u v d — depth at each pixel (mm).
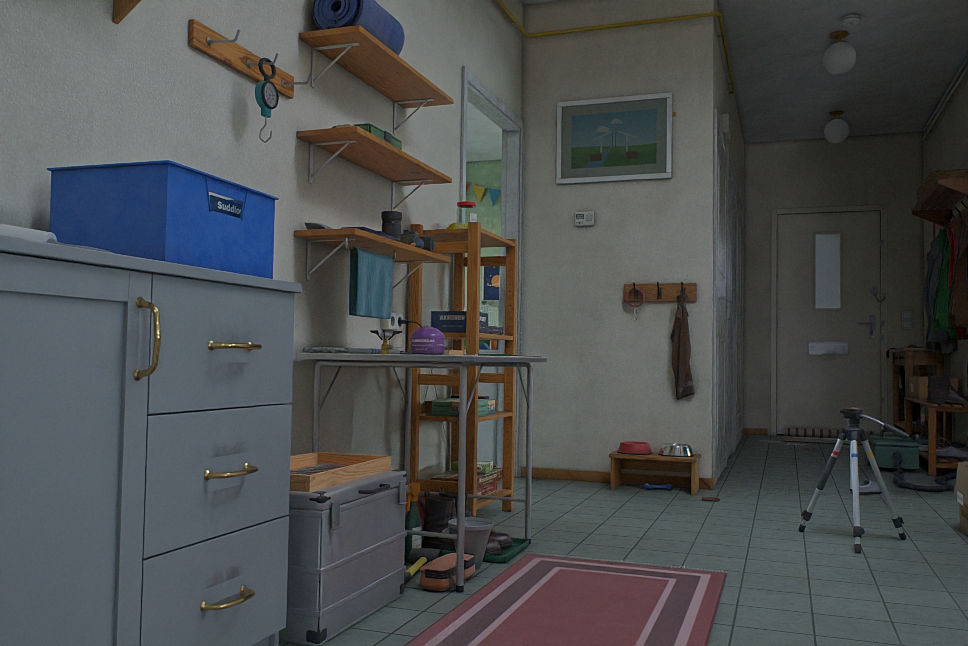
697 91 4682
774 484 4790
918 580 2717
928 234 7340
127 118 2011
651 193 4742
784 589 2583
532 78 5009
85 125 1891
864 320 7745
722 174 5196
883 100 6753
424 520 3007
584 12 4920
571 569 2765
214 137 2318
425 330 2612
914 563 2948
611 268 4800
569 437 4838
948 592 2580
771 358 7984
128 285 1464
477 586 2560
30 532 1284
